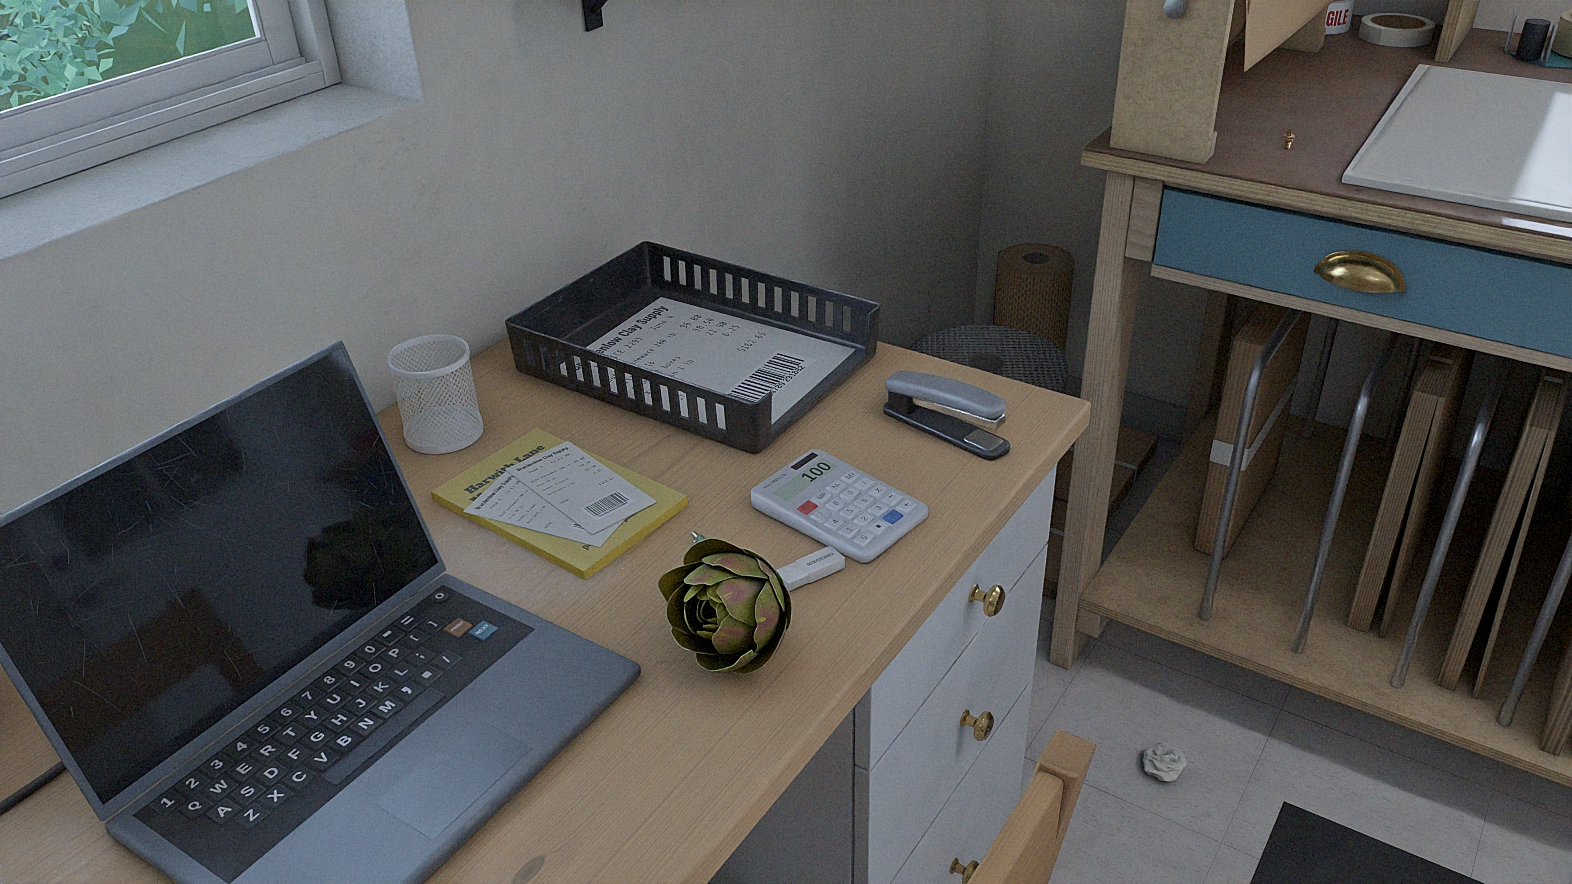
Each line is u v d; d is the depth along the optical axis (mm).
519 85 1424
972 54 2388
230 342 1202
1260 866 1741
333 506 1025
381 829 879
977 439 1288
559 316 1482
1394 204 1409
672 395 1310
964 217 2574
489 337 1499
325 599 1020
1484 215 1377
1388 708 1773
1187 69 1477
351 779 917
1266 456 2114
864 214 2206
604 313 1548
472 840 889
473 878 862
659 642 1056
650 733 970
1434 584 1700
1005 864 732
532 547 1157
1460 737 1727
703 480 1253
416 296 1384
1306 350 2389
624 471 1250
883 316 2387
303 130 1246
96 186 1132
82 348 1081
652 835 889
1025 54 2419
